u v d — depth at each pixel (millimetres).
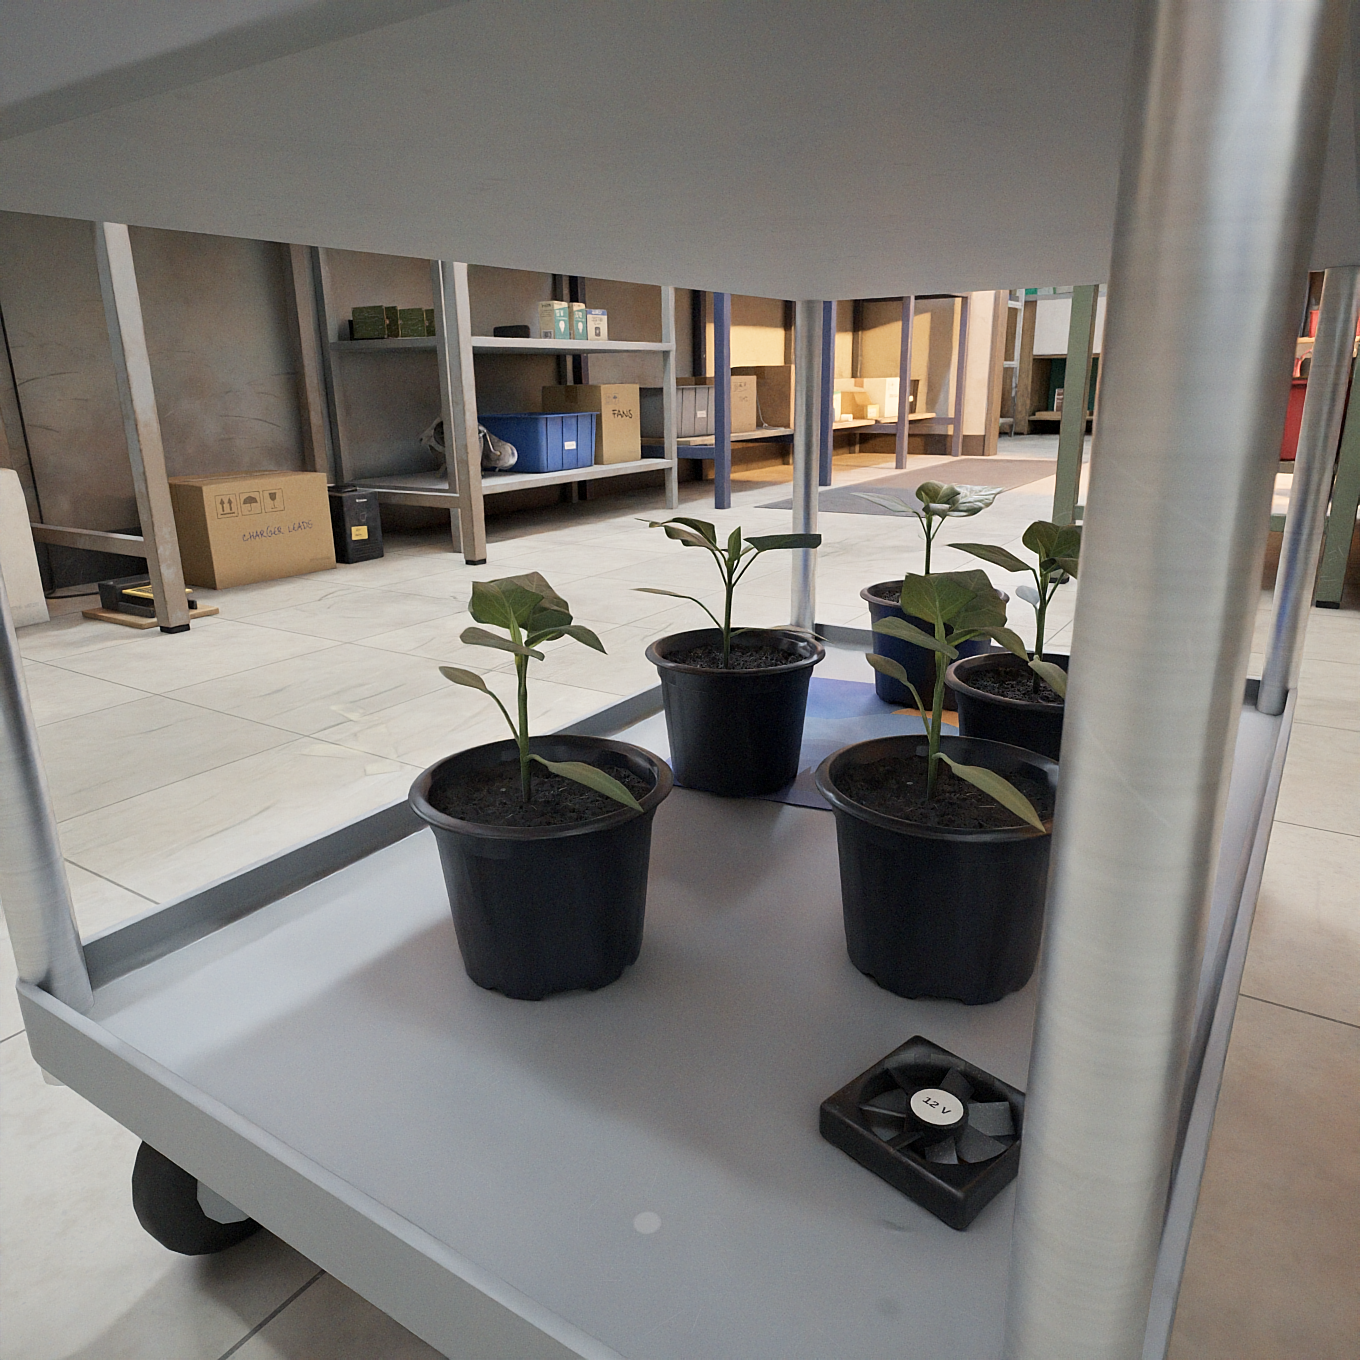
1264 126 122
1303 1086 598
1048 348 6581
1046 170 344
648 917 508
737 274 673
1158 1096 164
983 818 436
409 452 2910
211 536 2085
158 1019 433
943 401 5187
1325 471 731
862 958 452
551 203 391
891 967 436
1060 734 543
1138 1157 166
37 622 1839
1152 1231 174
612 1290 300
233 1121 341
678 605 1895
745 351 4403
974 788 467
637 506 3377
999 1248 312
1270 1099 588
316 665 1533
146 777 1105
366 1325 457
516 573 2238
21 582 1807
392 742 1199
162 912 482
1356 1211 509
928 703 802
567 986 439
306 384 2510
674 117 265
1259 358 130
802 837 593
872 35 204
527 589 455
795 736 652
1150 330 134
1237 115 123
